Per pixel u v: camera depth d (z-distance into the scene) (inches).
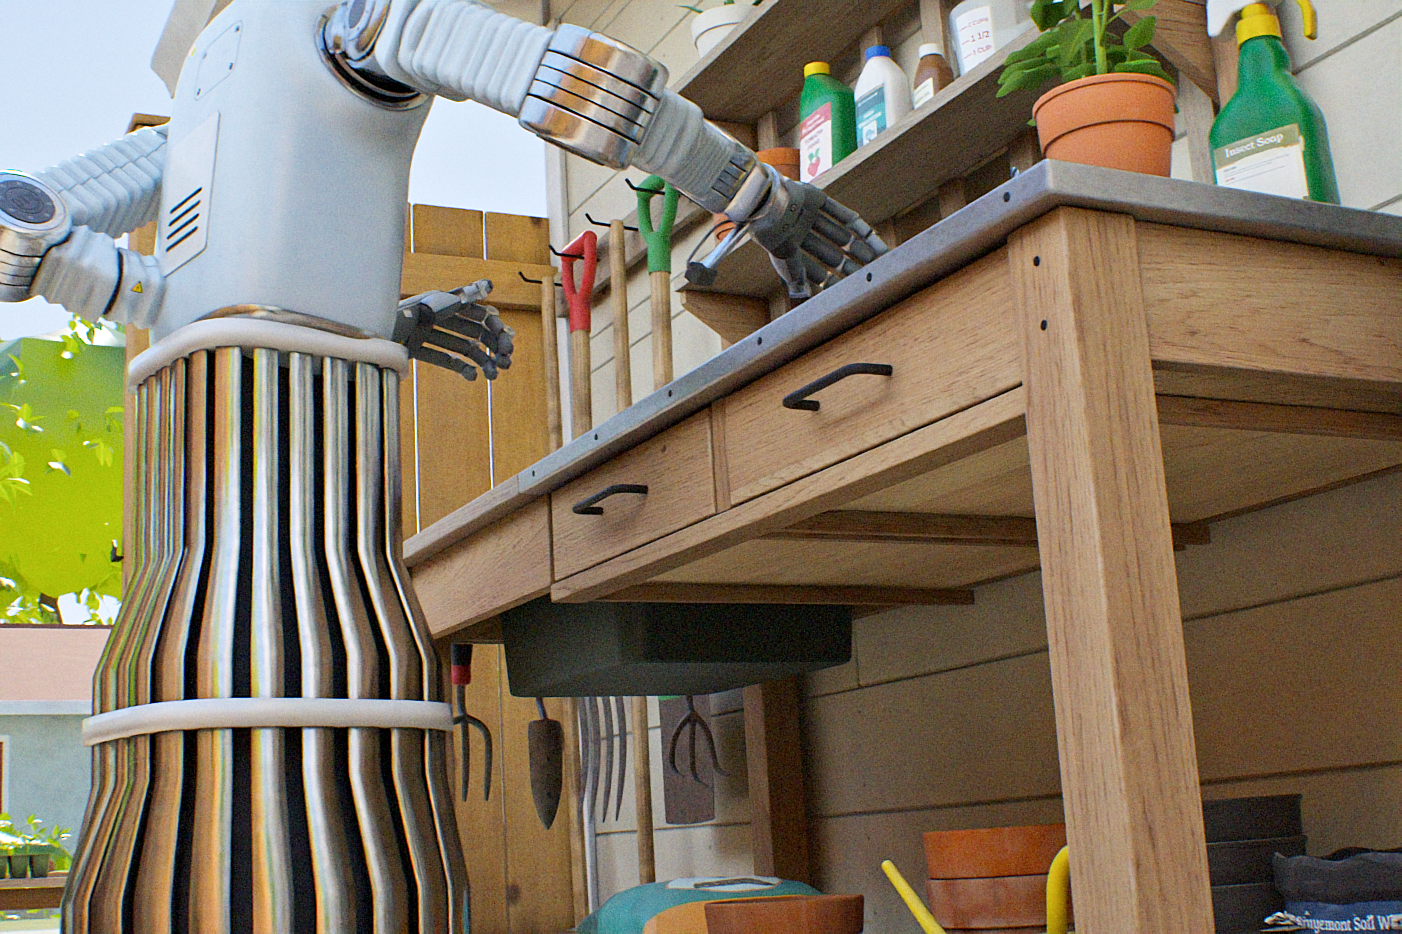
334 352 61.09
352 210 62.29
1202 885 42.26
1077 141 48.36
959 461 56.17
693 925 78.77
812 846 102.51
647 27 129.55
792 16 95.77
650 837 114.66
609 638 81.19
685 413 64.82
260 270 59.86
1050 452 45.09
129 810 55.57
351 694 57.43
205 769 54.79
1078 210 45.39
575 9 142.71
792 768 101.99
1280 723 69.95
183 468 59.49
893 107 89.10
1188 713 43.25
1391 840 64.51
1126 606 43.14
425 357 74.89
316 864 54.38
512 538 80.94
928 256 49.19
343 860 54.90
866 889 97.02
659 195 122.20
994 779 86.99
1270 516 71.06
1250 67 53.05
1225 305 47.40
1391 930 52.63
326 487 60.07
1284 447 56.87
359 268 62.02
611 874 127.98
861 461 53.95
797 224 68.27
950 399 49.67
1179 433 53.93
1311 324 48.73
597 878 130.21
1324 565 68.29
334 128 62.35
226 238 60.43
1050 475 45.04
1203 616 74.47
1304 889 55.64
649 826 114.81
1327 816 67.42
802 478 57.41
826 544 70.36
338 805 55.87
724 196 62.99
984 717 88.02
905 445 51.79
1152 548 43.92
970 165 88.12
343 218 61.99
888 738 95.83
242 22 63.24
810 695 103.74
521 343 140.14
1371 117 67.09
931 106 81.45
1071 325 44.55
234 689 56.30
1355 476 63.81
